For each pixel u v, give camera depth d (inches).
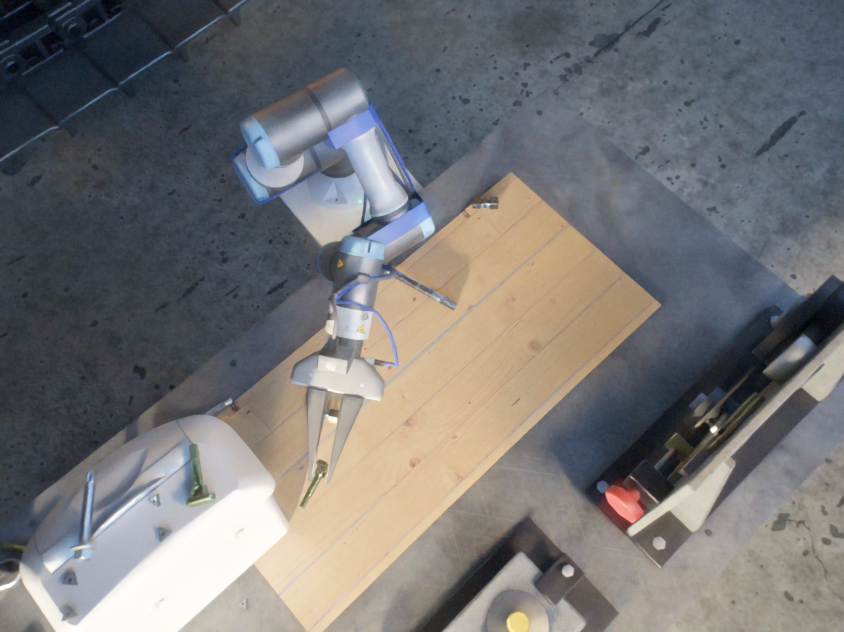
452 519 53.25
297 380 48.62
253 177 55.05
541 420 55.66
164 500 39.57
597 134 64.12
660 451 54.45
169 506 39.47
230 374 56.86
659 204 61.83
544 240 60.57
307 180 62.83
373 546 52.50
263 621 51.07
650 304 58.68
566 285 59.23
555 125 64.43
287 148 47.11
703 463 42.67
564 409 55.95
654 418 55.75
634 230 61.02
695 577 52.07
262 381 56.53
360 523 53.02
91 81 104.00
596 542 52.77
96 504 39.95
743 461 54.25
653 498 45.04
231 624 51.03
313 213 62.88
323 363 45.43
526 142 63.87
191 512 39.36
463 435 55.13
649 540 52.38
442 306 58.61
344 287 47.03
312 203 63.20
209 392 56.39
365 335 48.27
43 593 38.53
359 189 61.77
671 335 57.96
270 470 54.28
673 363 57.19
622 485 53.62
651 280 59.52
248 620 51.10
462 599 51.05
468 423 55.44
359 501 53.53
